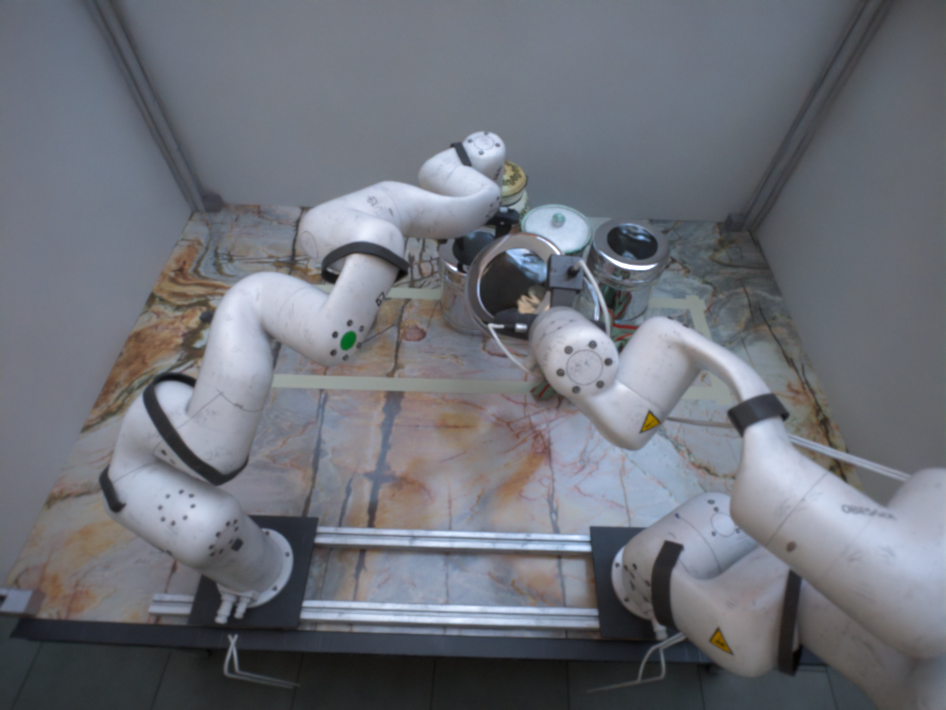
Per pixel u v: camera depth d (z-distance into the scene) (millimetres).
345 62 1158
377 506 991
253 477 1017
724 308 1307
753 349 1234
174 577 906
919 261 923
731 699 1524
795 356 1225
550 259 631
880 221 1016
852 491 408
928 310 901
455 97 1219
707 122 1253
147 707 1473
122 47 1099
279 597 860
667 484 1032
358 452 1054
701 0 1040
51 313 977
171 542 623
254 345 631
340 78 1188
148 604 880
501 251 801
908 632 354
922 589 353
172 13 1080
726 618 524
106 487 642
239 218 1455
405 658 1566
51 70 952
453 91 1207
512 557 943
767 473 424
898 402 959
